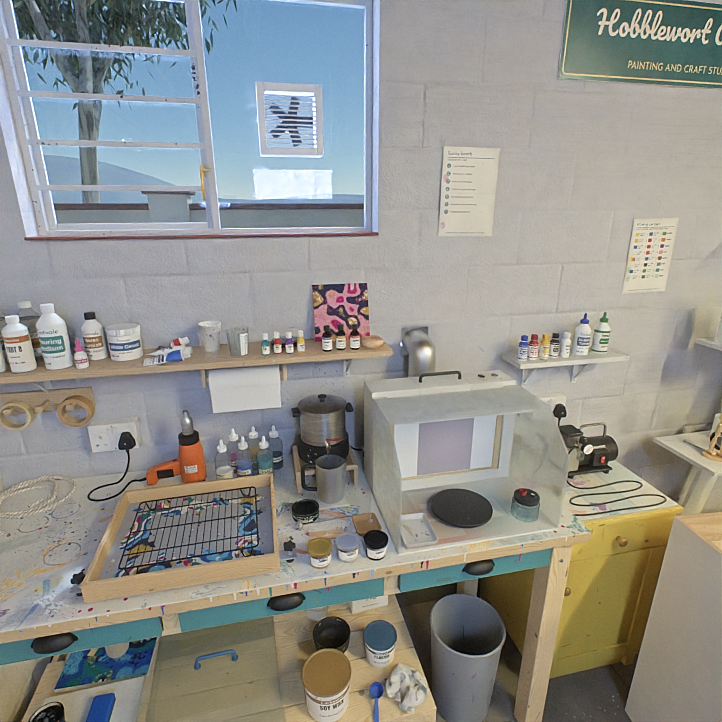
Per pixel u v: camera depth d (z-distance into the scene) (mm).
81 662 1650
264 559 1154
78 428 1586
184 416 1536
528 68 1539
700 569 1363
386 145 1519
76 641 1137
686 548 1411
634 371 2038
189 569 1116
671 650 1488
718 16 1618
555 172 1672
